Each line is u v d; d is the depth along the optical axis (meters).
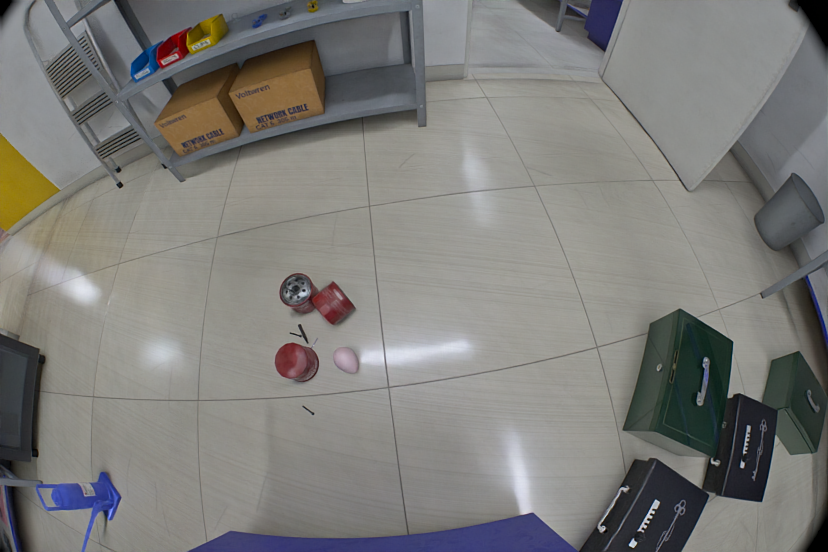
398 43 1.123
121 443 0.690
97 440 0.688
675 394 0.534
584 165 1.031
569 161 1.043
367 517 0.611
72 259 1.073
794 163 0.665
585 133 1.116
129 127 0.998
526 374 0.735
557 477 0.615
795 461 0.425
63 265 1.065
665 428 0.506
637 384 0.676
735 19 0.404
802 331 0.629
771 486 0.428
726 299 0.750
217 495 0.635
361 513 0.616
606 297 0.802
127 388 0.774
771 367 0.603
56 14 0.307
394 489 0.640
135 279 0.964
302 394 0.754
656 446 0.604
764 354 0.639
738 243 0.837
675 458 0.577
